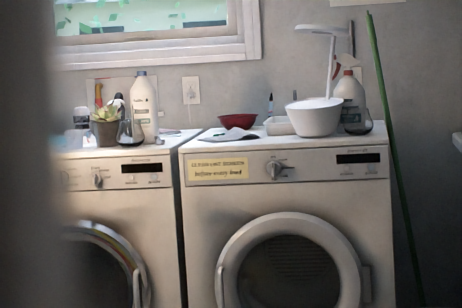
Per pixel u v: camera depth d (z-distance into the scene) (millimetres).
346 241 3134
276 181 3166
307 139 3204
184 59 3963
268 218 3150
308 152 3140
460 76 3842
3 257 203
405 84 3875
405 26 3847
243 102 3970
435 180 3906
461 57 3833
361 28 3871
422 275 3960
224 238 3219
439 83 3856
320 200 3160
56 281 222
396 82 3878
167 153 3205
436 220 3925
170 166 3208
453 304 3958
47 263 217
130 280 3231
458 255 3930
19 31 205
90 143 3538
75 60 4031
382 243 3151
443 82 3854
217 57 3944
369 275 3139
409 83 3872
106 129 3356
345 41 3885
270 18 3914
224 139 3307
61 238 227
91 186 3252
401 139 3904
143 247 3260
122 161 3227
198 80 3979
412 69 3864
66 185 269
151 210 3240
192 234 3232
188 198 3218
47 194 219
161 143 3314
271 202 3183
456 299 3954
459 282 3943
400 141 3905
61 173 229
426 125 3884
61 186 229
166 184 3216
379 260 3159
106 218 3265
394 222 3949
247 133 3318
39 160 214
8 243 202
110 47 4077
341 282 3154
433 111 3873
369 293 3146
